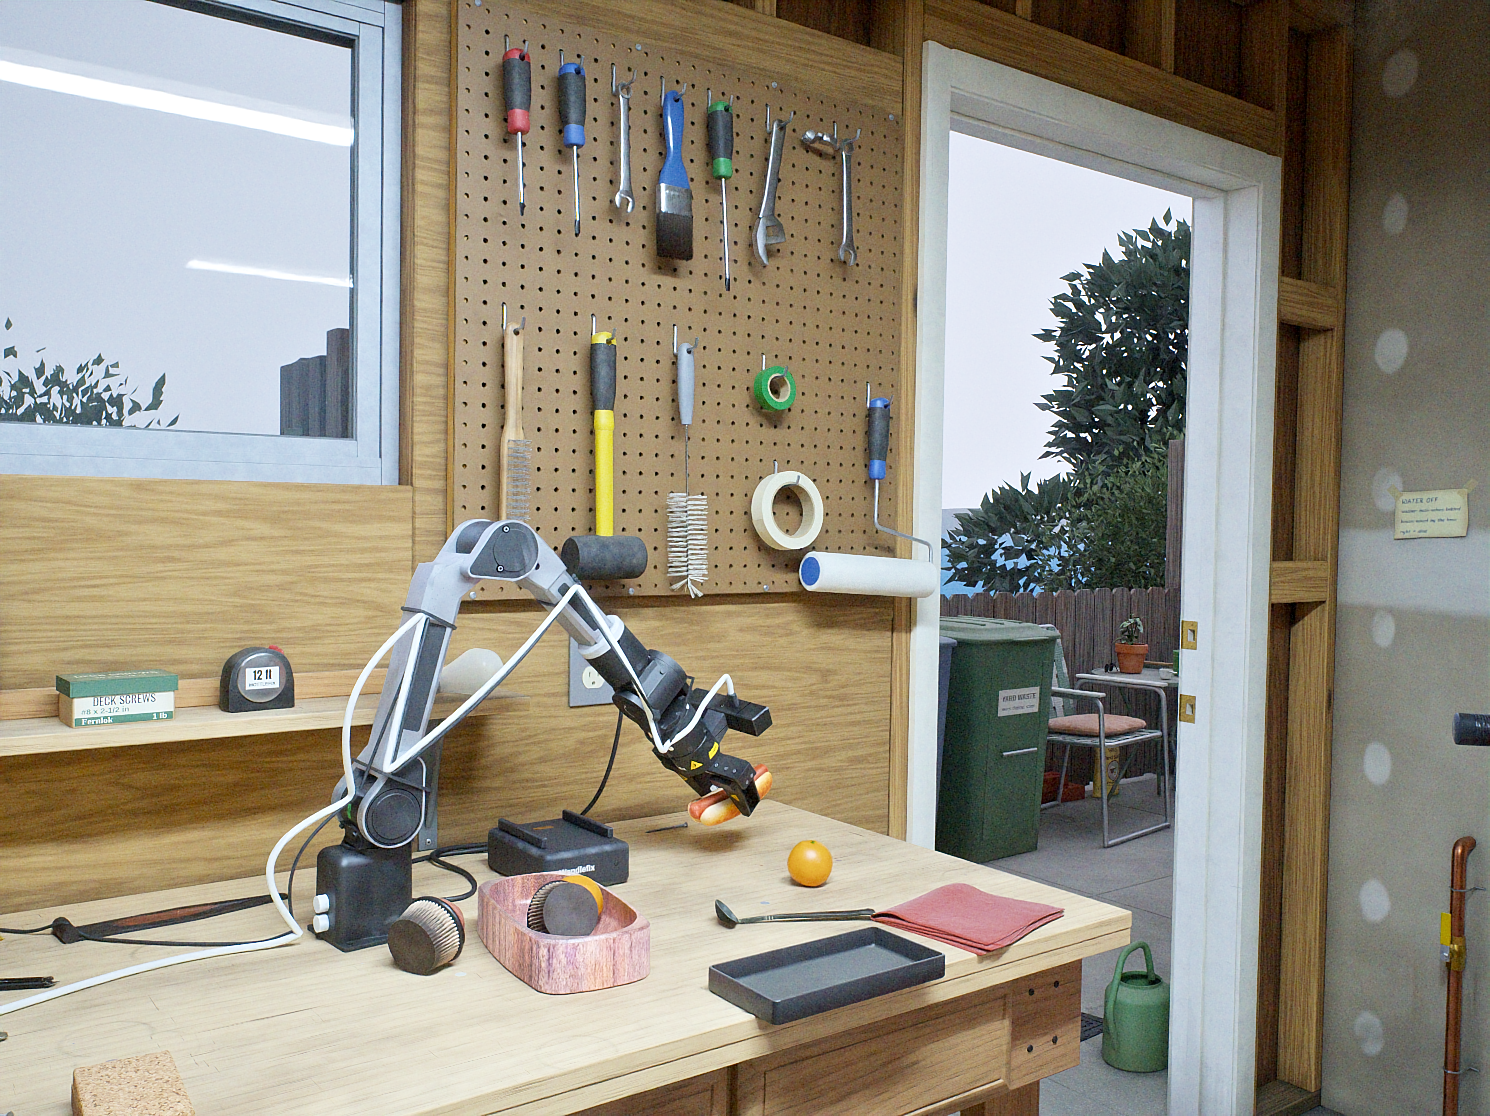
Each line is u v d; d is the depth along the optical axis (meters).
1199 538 2.708
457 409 1.543
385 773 1.204
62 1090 0.902
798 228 1.850
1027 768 4.995
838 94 1.917
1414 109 2.694
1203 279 2.696
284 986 1.106
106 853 1.349
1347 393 2.816
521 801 1.641
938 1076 1.221
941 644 4.608
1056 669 5.766
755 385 1.782
